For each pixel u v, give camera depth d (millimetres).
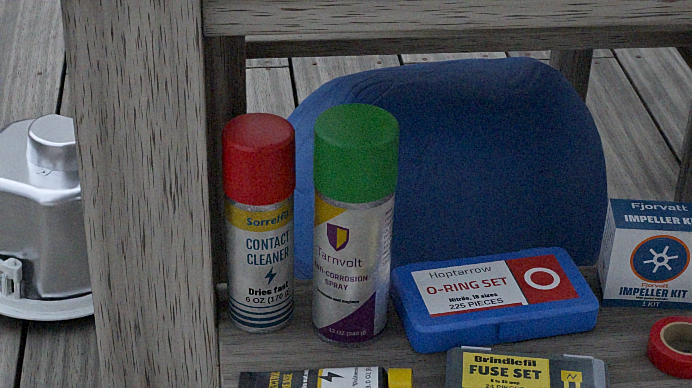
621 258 1086
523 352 1063
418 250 1314
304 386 997
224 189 1010
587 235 1356
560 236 1335
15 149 1560
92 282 625
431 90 1341
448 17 580
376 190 976
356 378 992
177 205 603
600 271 1133
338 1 569
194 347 654
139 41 553
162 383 666
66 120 1562
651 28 1130
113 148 582
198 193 601
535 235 1327
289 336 1072
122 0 541
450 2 576
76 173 1529
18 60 2131
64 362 1514
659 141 1970
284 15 570
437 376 1036
